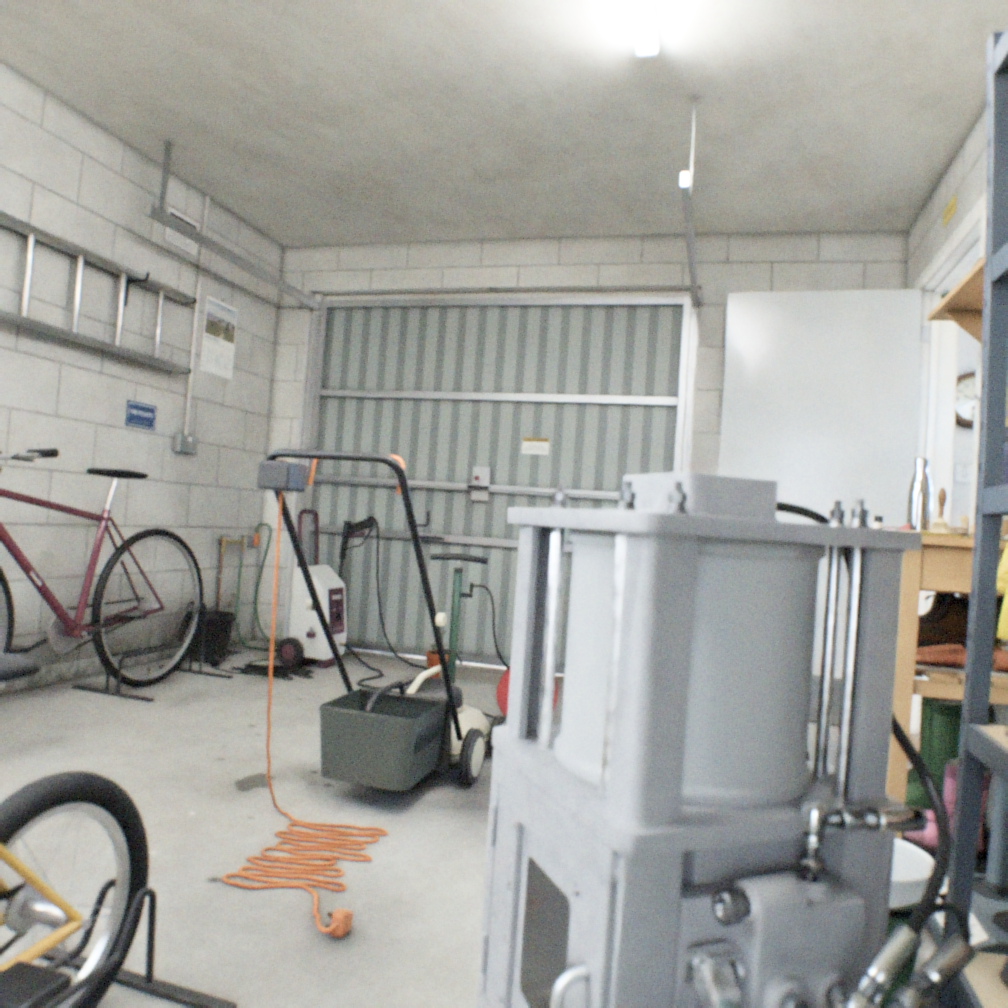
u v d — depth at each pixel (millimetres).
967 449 3652
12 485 2952
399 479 1799
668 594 873
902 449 3405
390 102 2927
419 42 2528
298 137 3255
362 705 2395
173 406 3835
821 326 3549
